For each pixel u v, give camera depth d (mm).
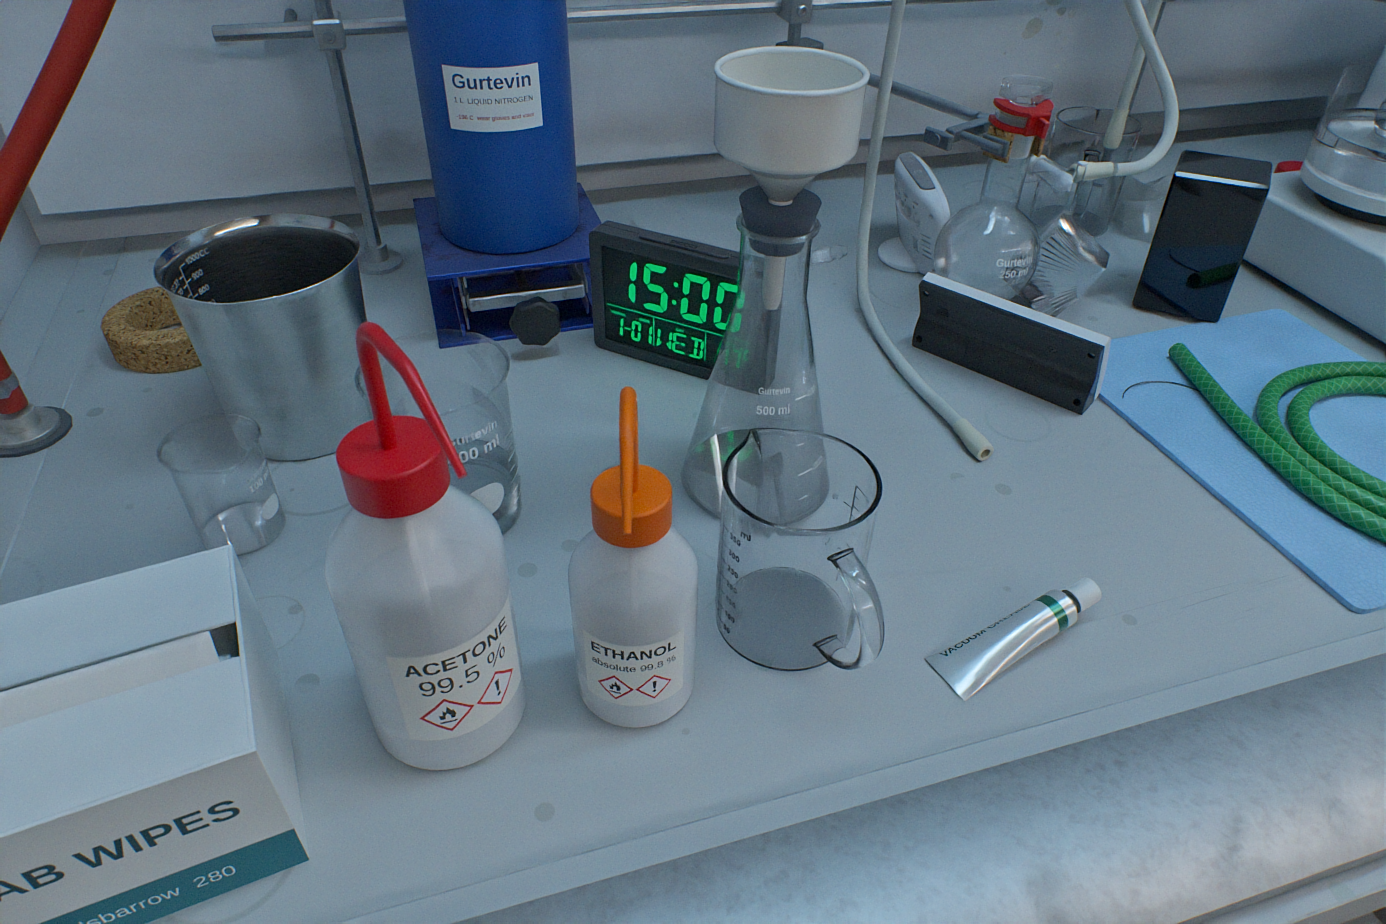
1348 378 696
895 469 627
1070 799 411
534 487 604
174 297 542
